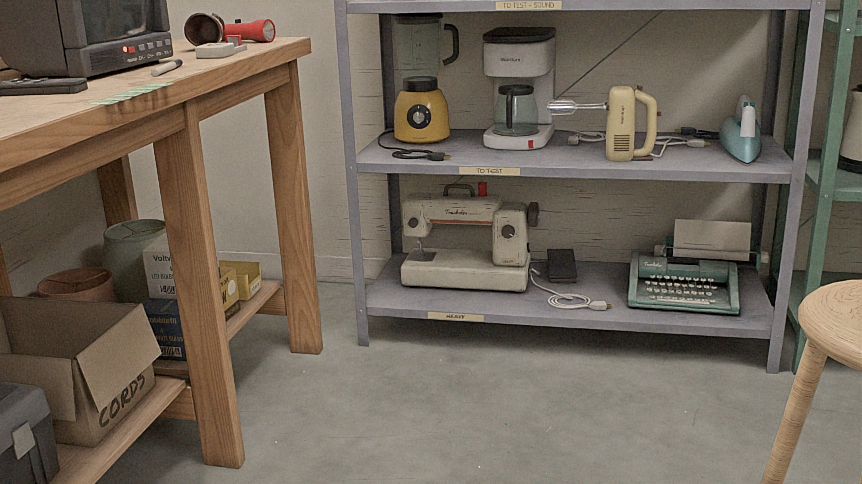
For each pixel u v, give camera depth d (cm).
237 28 192.9
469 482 173.0
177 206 158.8
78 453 148.2
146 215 252.8
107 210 227.7
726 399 200.4
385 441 188.6
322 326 247.7
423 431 192.1
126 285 203.9
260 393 211.0
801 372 114.9
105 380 149.8
